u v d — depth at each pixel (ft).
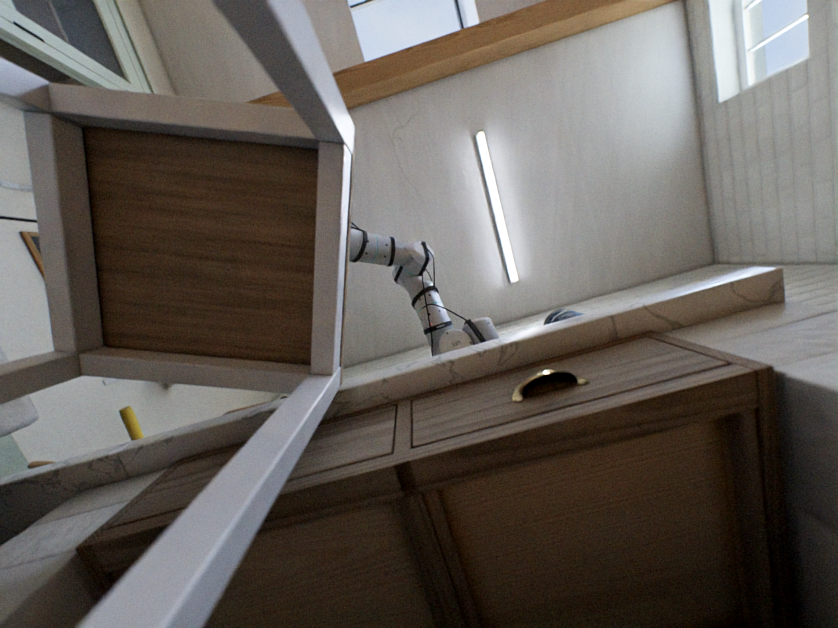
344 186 1.174
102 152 1.241
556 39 6.241
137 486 1.454
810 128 4.928
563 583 1.214
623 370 1.159
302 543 1.181
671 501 1.142
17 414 1.519
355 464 1.072
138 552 1.076
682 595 1.224
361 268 7.171
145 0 6.166
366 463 1.059
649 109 6.524
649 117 6.554
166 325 1.377
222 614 1.247
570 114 6.545
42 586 0.981
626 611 1.240
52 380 1.189
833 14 4.358
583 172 6.764
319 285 1.217
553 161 6.723
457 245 7.067
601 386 1.098
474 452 0.999
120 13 4.096
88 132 1.227
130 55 4.081
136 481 1.511
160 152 1.241
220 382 1.296
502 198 6.871
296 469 1.150
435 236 7.030
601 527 1.165
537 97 6.485
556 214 6.934
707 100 6.276
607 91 6.461
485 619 1.249
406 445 1.094
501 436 0.991
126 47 4.051
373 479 1.019
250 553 1.190
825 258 5.203
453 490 1.135
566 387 1.159
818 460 0.909
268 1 0.513
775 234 5.800
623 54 6.331
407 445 1.092
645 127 6.591
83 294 1.278
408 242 7.056
